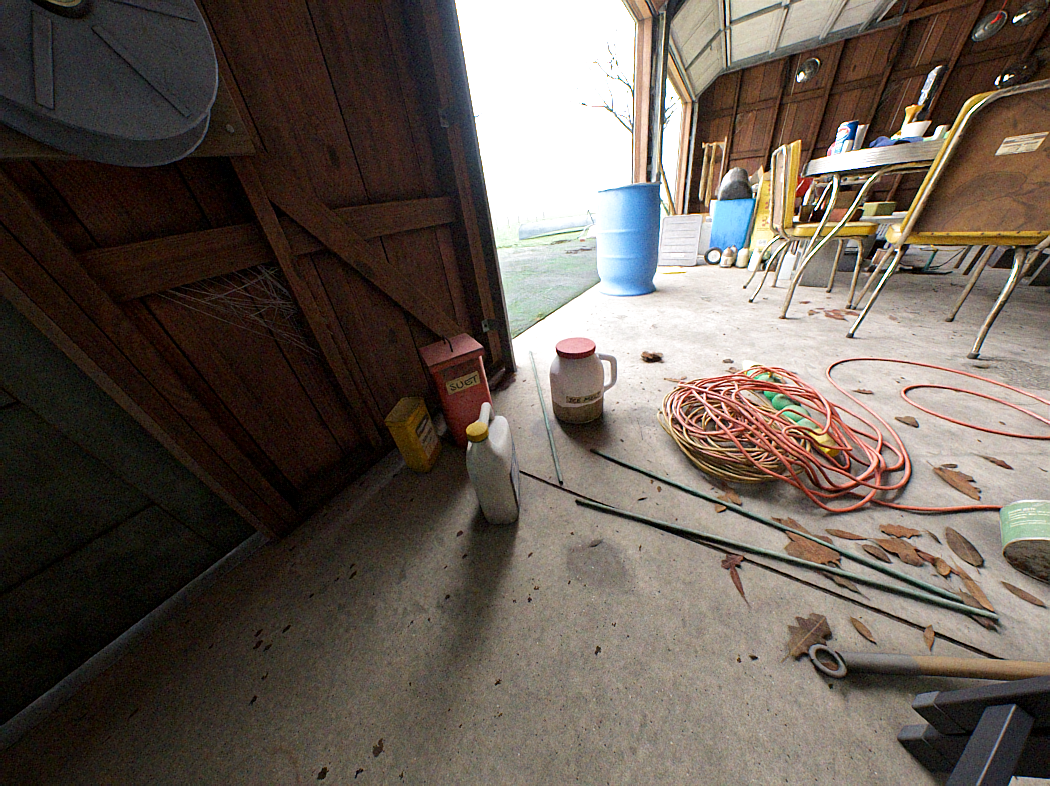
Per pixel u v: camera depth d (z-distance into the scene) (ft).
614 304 6.320
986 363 2.768
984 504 1.590
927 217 2.797
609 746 1.113
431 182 3.035
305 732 1.260
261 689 1.428
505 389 3.923
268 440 2.342
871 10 7.817
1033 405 2.164
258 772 1.141
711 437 2.368
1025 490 1.600
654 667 1.327
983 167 2.335
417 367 3.590
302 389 2.504
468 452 1.908
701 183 12.623
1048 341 2.918
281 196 1.831
